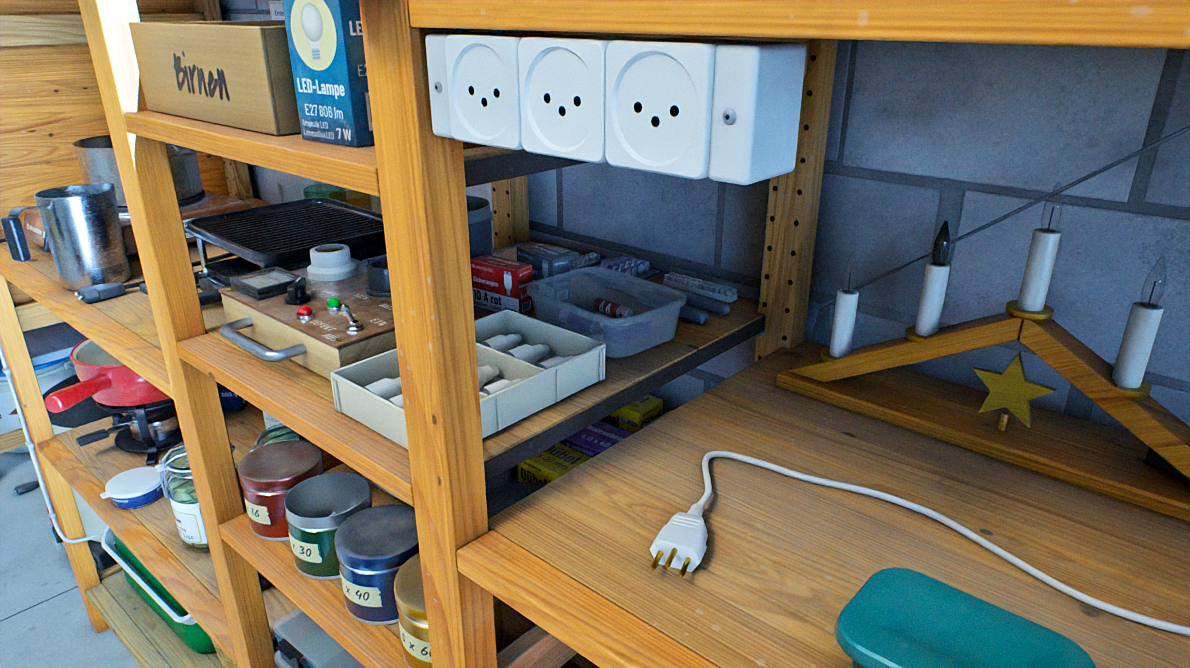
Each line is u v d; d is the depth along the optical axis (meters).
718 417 0.721
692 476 0.631
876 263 0.826
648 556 0.539
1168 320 0.669
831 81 0.774
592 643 0.469
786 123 0.321
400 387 0.667
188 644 1.468
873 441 0.681
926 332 0.679
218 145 0.602
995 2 0.232
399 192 0.461
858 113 0.792
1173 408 0.686
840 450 0.667
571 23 0.340
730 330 0.828
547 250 0.905
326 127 0.547
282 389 0.702
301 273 0.857
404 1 0.409
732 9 0.288
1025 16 0.228
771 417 0.720
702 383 1.035
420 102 0.430
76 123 1.450
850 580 0.517
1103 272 0.690
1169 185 0.641
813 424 0.708
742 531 0.565
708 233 0.957
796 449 0.669
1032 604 0.496
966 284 0.771
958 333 0.654
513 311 0.780
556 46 0.351
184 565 1.172
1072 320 0.718
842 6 0.262
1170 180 0.640
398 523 0.766
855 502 0.597
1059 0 0.222
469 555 0.540
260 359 0.762
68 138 1.447
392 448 0.609
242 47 0.572
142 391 1.387
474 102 0.401
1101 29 0.217
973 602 0.442
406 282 0.485
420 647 0.672
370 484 0.966
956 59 0.717
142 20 1.457
